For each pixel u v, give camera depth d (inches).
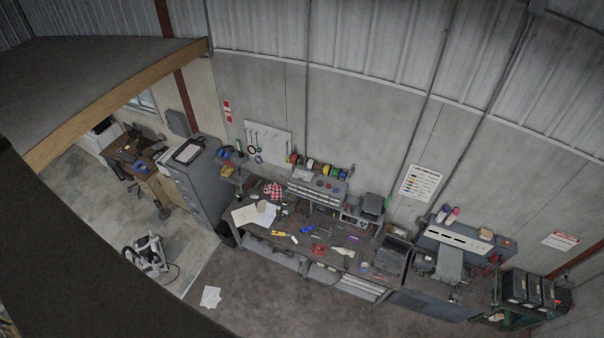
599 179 51.33
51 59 84.56
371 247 99.64
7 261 6.91
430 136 71.39
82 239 8.09
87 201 150.10
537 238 76.10
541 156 57.56
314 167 93.82
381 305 115.51
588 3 30.96
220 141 117.18
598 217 57.97
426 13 49.89
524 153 59.82
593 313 66.45
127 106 139.27
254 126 99.92
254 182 119.86
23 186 9.66
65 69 72.92
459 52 52.58
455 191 80.53
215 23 74.68
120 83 60.22
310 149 96.96
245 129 101.25
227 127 108.82
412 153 78.43
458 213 81.86
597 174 50.92
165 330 6.35
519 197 69.57
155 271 113.52
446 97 61.91
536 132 54.42
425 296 94.67
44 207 8.91
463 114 62.00
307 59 70.48
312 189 96.70
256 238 125.73
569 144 51.54
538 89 47.79
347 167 95.27
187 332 6.40
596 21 32.36
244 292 118.84
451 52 53.51
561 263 77.61
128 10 83.61
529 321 94.17
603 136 45.06
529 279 82.82
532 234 76.13
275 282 123.23
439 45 53.67
